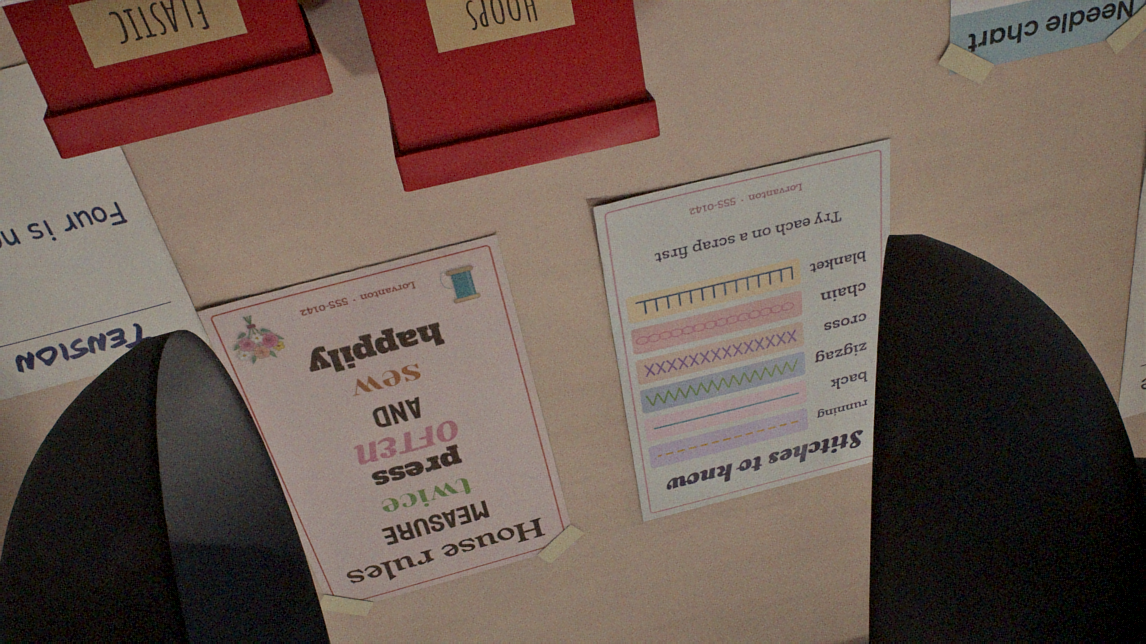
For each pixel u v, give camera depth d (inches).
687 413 34.30
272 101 21.46
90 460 2.15
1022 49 30.49
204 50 20.77
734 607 39.39
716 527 37.19
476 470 33.50
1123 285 35.81
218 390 3.11
